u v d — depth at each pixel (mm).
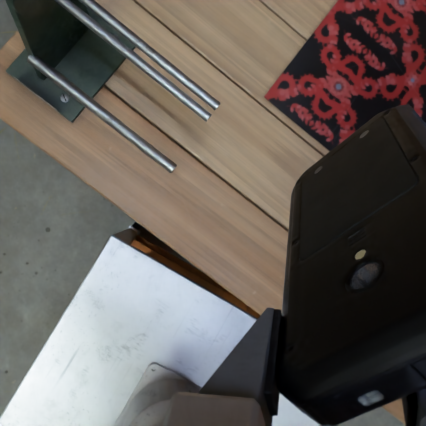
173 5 443
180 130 440
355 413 90
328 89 465
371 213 122
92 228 1275
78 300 574
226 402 93
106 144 428
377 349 85
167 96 439
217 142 446
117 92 431
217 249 442
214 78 447
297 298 120
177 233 436
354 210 131
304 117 459
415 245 97
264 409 102
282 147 457
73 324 572
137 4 438
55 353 567
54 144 420
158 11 440
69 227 1264
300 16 465
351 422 1381
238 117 450
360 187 140
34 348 1238
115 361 579
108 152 428
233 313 606
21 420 558
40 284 1246
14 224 1241
